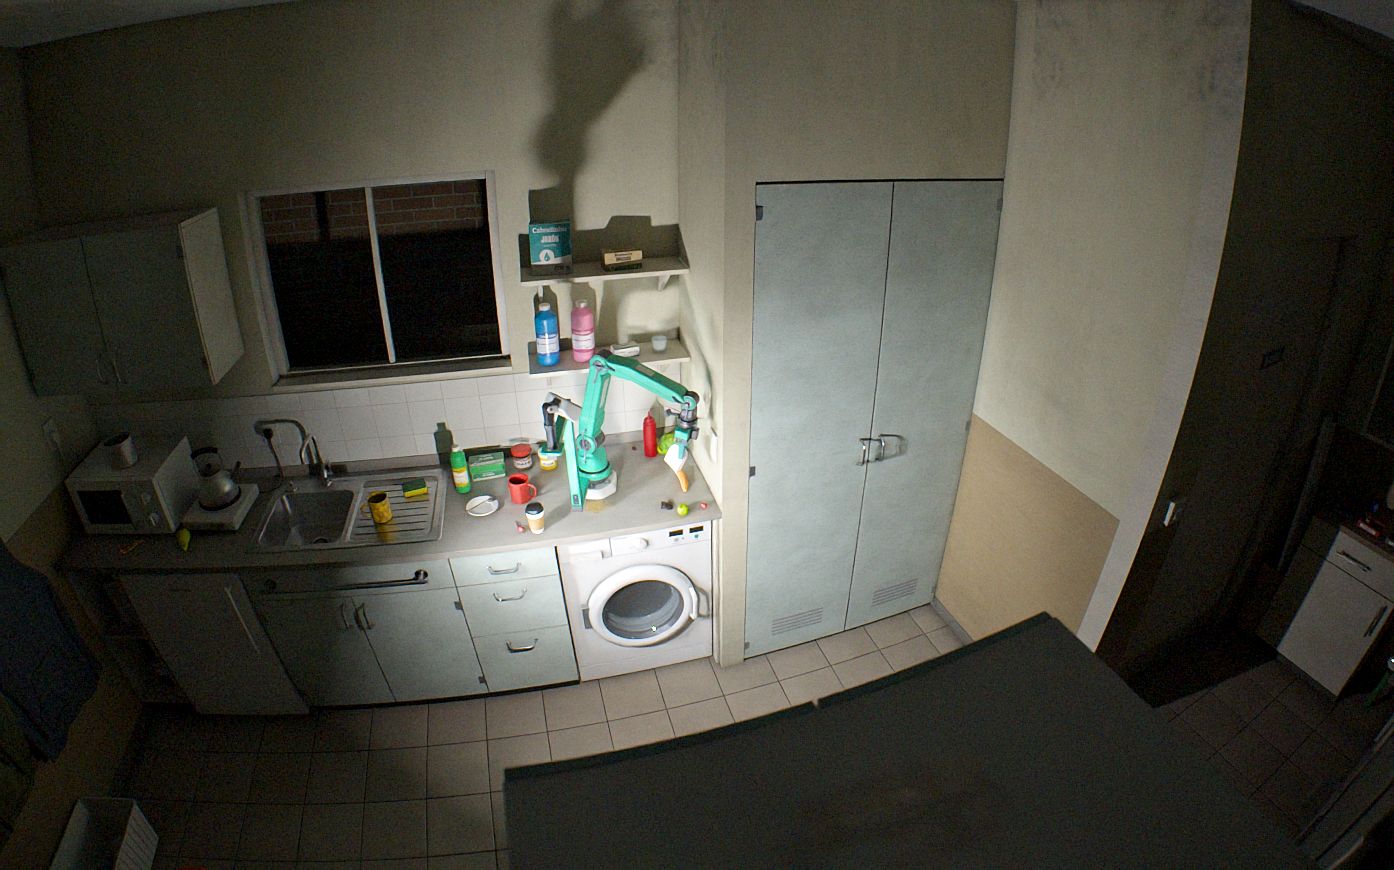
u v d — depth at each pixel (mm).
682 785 460
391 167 2096
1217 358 1578
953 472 2624
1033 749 476
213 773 1573
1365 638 1737
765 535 2368
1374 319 2063
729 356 2087
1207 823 359
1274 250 1668
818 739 509
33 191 1553
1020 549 2276
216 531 1827
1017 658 589
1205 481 1907
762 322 2093
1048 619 645
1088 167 1877
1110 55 1728
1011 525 2329
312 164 1989
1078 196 1932
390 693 2039
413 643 2012
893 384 2359
